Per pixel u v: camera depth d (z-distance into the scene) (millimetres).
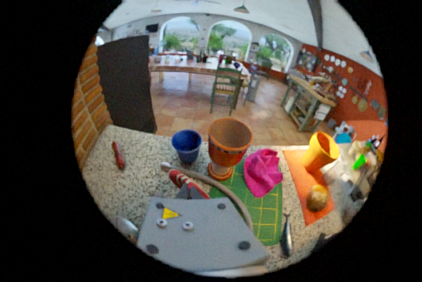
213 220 52
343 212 186
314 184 319
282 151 446
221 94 2786
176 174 169
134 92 640
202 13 3295
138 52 538
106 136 282
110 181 177
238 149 203
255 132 1945
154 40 3663
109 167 207
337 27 948
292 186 318
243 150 211
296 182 327
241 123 266
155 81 2782
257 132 1955
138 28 3023
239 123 269
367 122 1447
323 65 3062
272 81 4919
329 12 701
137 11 1669
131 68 532
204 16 3397
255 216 230
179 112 1952
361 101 1656
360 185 224
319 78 2000
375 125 1146
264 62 4366
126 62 464
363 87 1545
